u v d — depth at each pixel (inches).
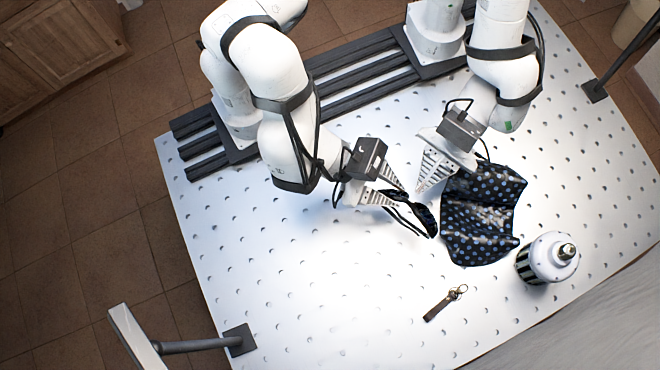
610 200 35.82
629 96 72.05
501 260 35.05
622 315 21.60
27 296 68.01
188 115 41.73
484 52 24.77
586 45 76.14
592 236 34.96
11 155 77.96
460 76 40.81
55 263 69.70
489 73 25.53
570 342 22.32
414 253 35.82
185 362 63.13
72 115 79.41
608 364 15.87
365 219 37.05
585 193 36.23
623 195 35.85
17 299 67.93
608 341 18.48
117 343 64.59
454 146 30.26
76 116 79.22
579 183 36.57
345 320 34.50
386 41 41.24
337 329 34.32
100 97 80.08
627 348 16.05
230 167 39.47
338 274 35.74
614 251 34.33
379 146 26.88
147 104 78.43
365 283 35.34
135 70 81.35
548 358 22.10
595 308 26.86
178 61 81.14
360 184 30.38
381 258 35.90
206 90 78.24
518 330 33.09
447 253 35.61
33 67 68.27
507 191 34.41
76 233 71.24
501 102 26.22
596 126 38.20
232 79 30.42
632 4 70.79
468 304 34.14
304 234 37.01
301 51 79.39
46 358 64.17
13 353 64.63
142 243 69.77
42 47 65.71
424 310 34.28
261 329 34.71
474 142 26.29
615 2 79.42
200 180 39.29
